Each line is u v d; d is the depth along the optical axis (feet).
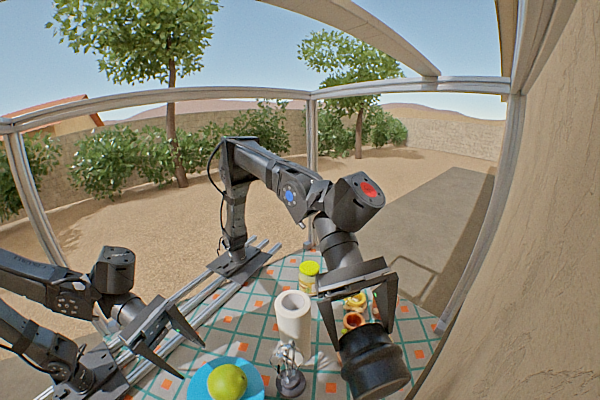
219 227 8.474
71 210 10.733
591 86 0.329
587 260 0.303
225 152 1.416
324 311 0.755
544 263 0.651
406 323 1.514
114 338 1.247
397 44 0.673
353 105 20.599
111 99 0.969
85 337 2.866
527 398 0.276
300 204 1.000
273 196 11.963
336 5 0.438
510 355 0.564
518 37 0.312
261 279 2.174
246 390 0.891
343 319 1.512
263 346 1.411
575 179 0.501
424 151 32.409
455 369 1.331
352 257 0.864
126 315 0.768
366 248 6.615
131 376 0.949
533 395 0.259
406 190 12.399
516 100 0.715
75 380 0.640
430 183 13.564
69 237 7.120
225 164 1.483
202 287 5.123
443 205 9.695
